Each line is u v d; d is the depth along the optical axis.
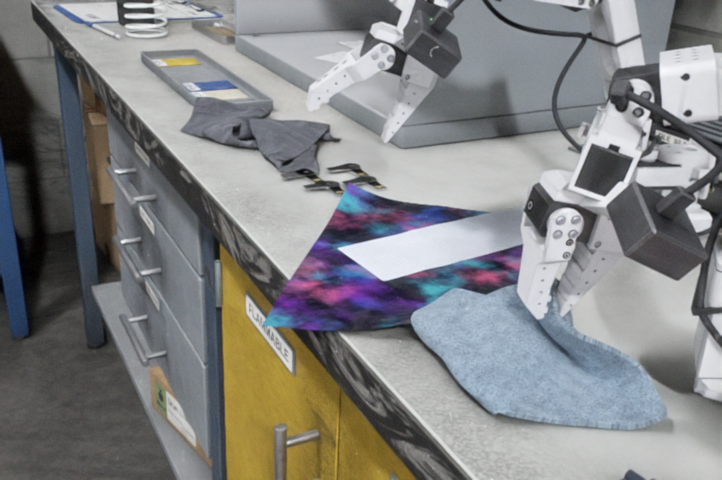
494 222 0.827
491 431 0.522
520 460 0.497
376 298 0.672
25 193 2.820
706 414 0.549
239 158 0.979
